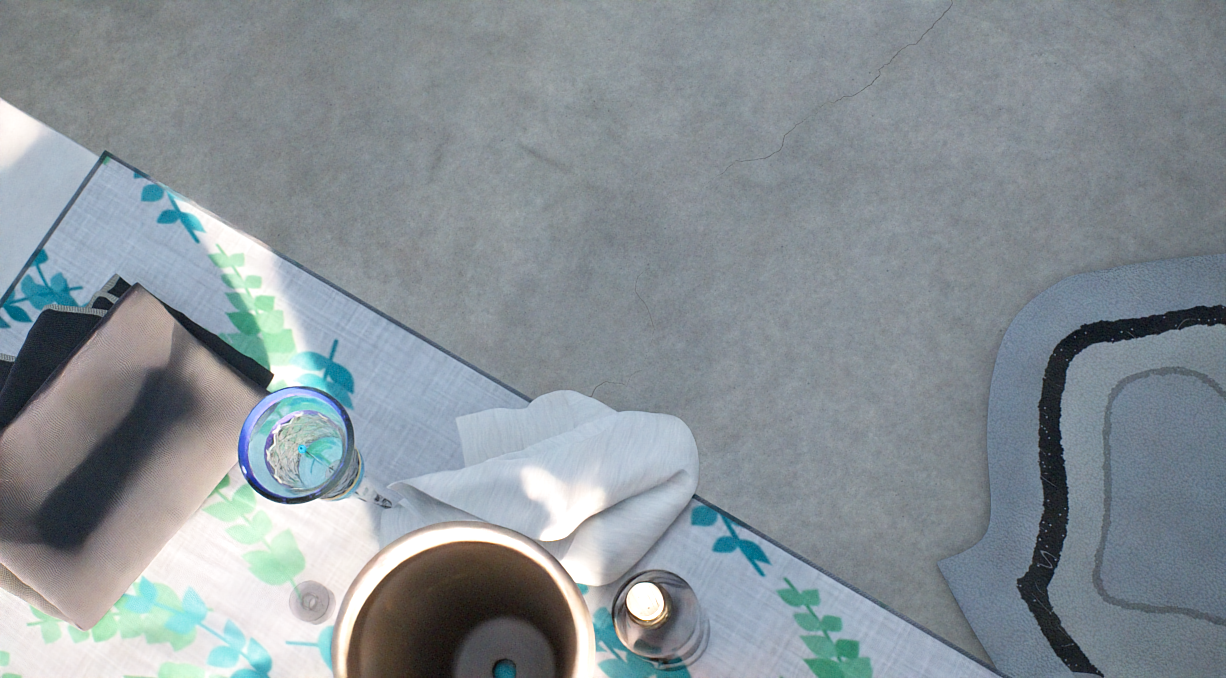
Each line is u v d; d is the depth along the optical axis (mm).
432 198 1942
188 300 952
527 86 1965
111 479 906
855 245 1855
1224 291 1771
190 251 961
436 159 1955
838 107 1903
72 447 918
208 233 962
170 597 905
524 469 872
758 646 854
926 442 1783
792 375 1824
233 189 1981
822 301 1843
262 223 1963
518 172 1936
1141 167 1834
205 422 914
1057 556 1719
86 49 2062
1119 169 1837
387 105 1983
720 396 1829
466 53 1988
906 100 1894
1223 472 1719
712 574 868
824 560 1764
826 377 1818
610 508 869
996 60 1893
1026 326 1790
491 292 1899
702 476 1807
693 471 863
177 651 896
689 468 861
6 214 985
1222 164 1822
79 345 934
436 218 1934
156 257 963
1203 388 1745
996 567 1724
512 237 1914
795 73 1922
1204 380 1747
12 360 956
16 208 985
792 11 1944
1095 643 1689
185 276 957
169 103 2025
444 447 907
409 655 835
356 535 900
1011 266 1824
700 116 1924
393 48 2003
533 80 1966
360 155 1970
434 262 1919
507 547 797
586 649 766
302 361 932
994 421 1767
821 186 1880
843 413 1805
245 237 958
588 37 1971
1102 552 1713
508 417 893
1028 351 1782
